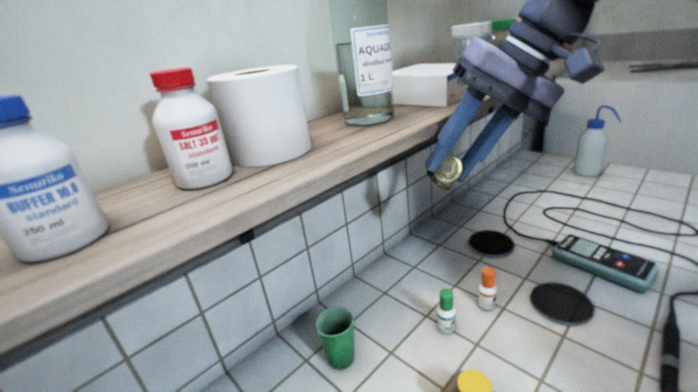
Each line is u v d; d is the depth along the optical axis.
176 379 0.503
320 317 0.541
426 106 0.578
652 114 1.088
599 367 0.503
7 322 0.208
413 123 0.493
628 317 0.575
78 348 0.405
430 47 0.773
